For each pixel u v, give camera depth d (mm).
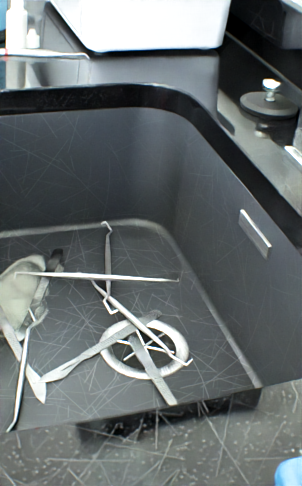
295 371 575
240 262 659
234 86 769
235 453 351
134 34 811
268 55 835
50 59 793
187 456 347
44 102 730
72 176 787
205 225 729
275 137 667
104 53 823
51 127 748
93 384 617
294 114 710
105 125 767
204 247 735
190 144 751
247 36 881
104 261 770
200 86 759
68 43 845
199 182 736
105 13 782
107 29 796
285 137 670
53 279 736
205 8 818
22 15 783
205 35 841
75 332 672
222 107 716
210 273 725
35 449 342
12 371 620
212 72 799
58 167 776
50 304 702
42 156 762
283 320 590
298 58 770
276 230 592
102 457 342
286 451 354
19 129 737
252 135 666
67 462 337
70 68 773
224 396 384
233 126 679
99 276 724
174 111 762
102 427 358
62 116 746
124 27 801
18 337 656
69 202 803
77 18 831
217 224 702
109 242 791
